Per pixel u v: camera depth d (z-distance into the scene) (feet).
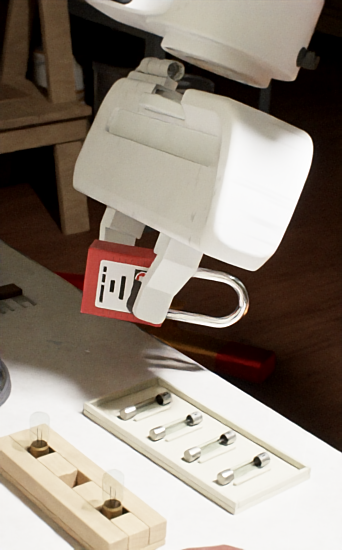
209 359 7.259
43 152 11.288
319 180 10.990
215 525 1.822
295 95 13.698
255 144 1.893
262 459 1.951
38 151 11.308
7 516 1.811
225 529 1.814
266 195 1.907
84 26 11.618
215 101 1.939
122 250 2.179
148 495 1.886
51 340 2.354
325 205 10.387
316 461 2.004
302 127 12.527
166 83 2.305
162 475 1.941
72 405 2.130
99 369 2.259
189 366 2.290
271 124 1.924
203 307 8.359
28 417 2.083
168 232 2.018
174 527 1.811
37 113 8.952
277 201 1.918
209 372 2.278
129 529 1.722
